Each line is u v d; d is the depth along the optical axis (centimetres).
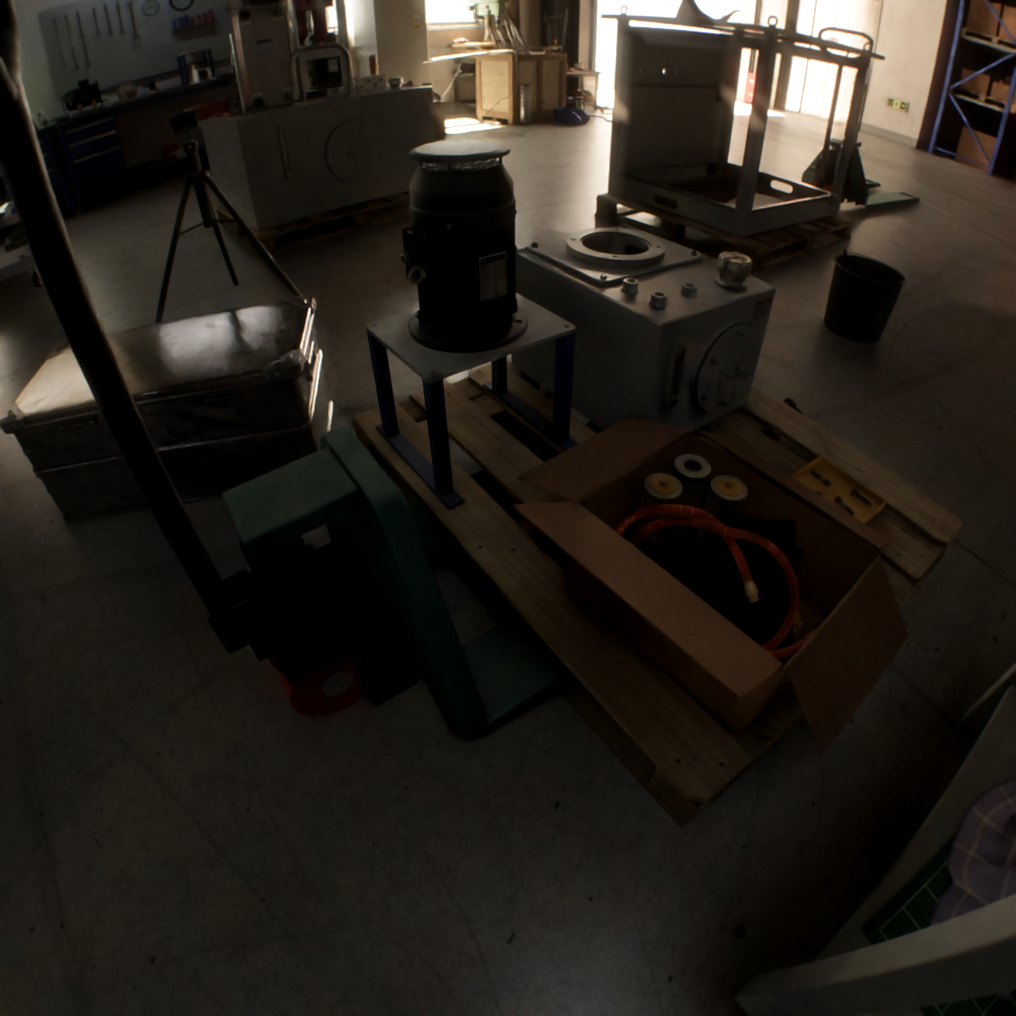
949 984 30.1
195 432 131.7
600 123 577.4
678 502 102.6
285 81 252.0
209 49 422.8
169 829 86.4
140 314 237.2
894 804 87.1
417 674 110.5
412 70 526.8
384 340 117.5
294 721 102.8
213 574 77.8
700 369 127.5
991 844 63.3
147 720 101.2
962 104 704.6
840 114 777.6
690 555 113.8
